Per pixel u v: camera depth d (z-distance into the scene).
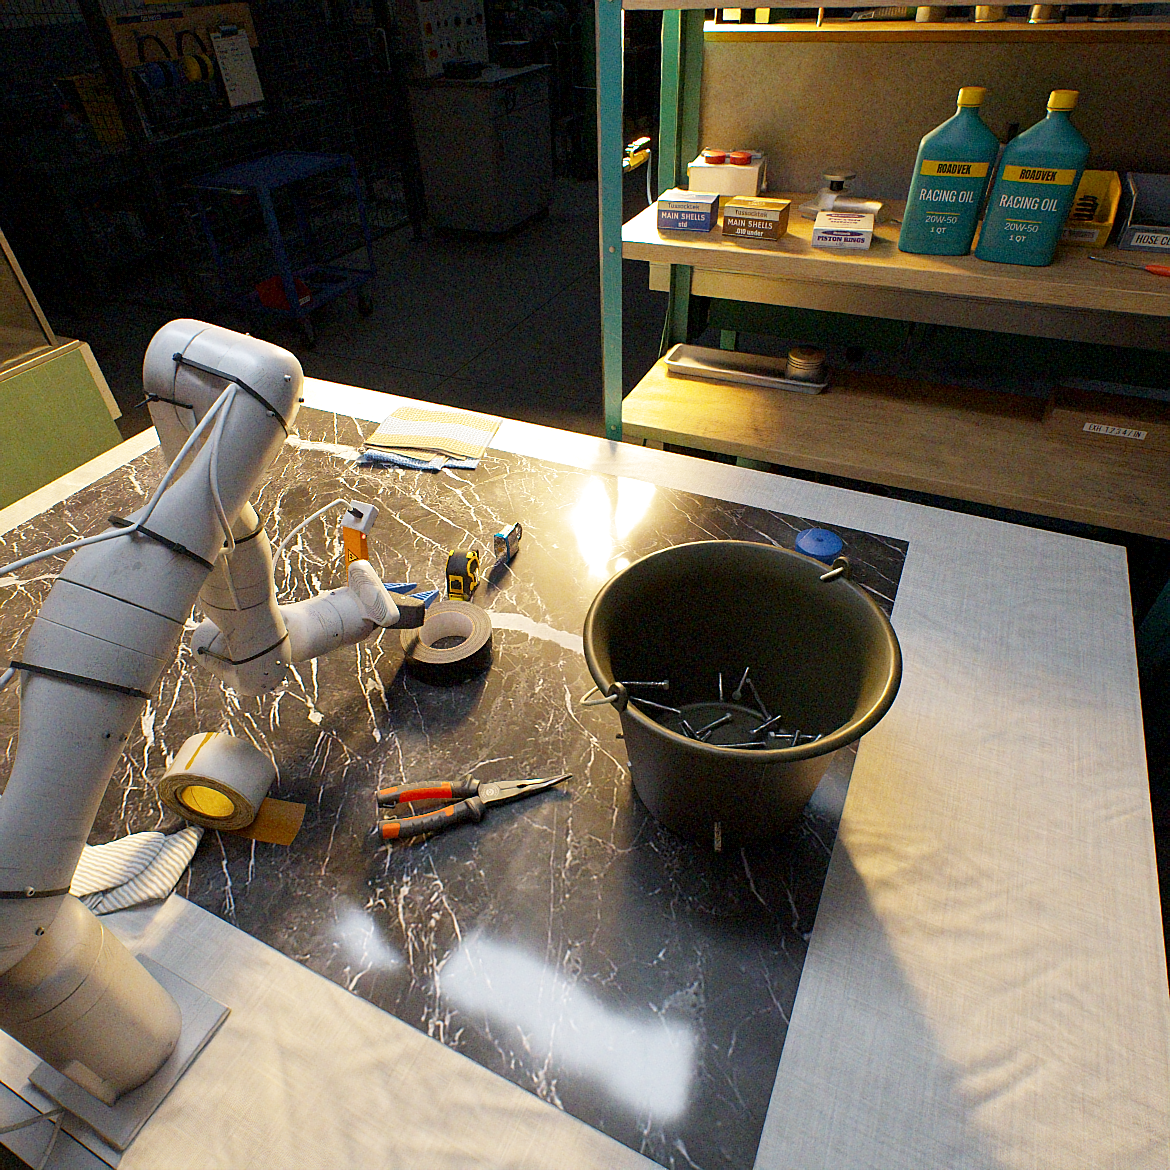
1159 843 1.593
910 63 1.381
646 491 1.415
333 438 1.611
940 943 0.768
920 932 0.778
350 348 3.736
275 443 0.635
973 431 1.504
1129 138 1.318
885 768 0.931
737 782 0.737
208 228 3.450
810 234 1.340
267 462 0.637
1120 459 1.408
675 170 1.604
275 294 3.579
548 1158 0.644
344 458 1.546
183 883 0.846
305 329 3.683
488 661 1.077
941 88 1.384
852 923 0.787
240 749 0.863
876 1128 0.652
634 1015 0.726
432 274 4.542
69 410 2.284
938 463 1.419
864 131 1.473
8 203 4.594
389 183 6.359
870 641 0.790
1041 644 1.081
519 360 3.558
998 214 1.155
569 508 1.381
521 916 0.804
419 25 4.314
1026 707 0.995
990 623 1.117
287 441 1.608
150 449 1.603
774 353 3.518
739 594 0.919
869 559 1.239
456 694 1.046
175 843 0.863
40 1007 0.570
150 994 0.678
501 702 1.033
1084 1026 0.706
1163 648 1.574
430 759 0.964
